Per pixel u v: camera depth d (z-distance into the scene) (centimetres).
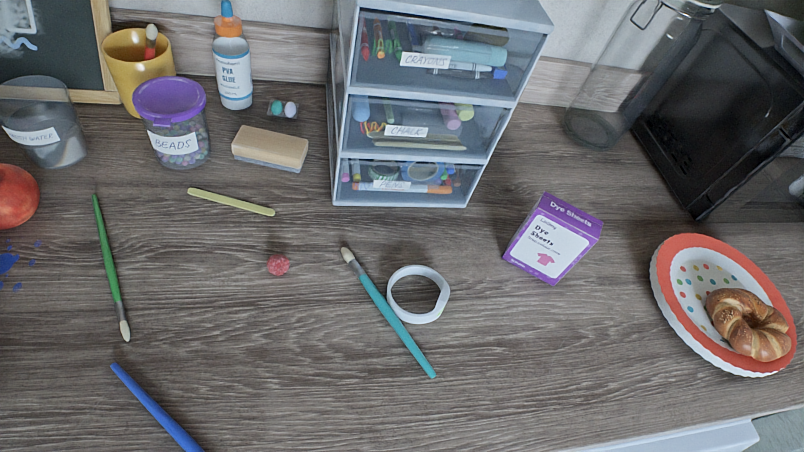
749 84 61.1
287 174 59.3
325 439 41.2
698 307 59.9
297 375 44.2
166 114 48.5
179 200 53.1
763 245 74.1
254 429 40.3
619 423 48.8
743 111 62.2
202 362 42.8
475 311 53.3
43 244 45.9
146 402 38.6
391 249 55.9
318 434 41.4
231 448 39.0
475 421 45.4
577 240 50.9
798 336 63.1
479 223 61.9
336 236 55.2
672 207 74.2
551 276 57.1
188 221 51.7
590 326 55.8
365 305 50.5
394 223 58.5
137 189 52.6
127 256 47.4
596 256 63.3
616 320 57.3
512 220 63.7
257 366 43.8
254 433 40.1
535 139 76.5
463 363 49.0
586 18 72.0
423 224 59.5
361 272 51.6
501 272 57.7
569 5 69.6
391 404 44.6
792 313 65.8
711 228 73.4
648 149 80.0
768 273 70.0
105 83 57.6
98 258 46.4
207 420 39.8
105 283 45.0
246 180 57.2
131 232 49.1
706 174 68.5
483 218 62.6
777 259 72.7
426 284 54.0
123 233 48.8
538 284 57.9
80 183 51.3
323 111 68.5
